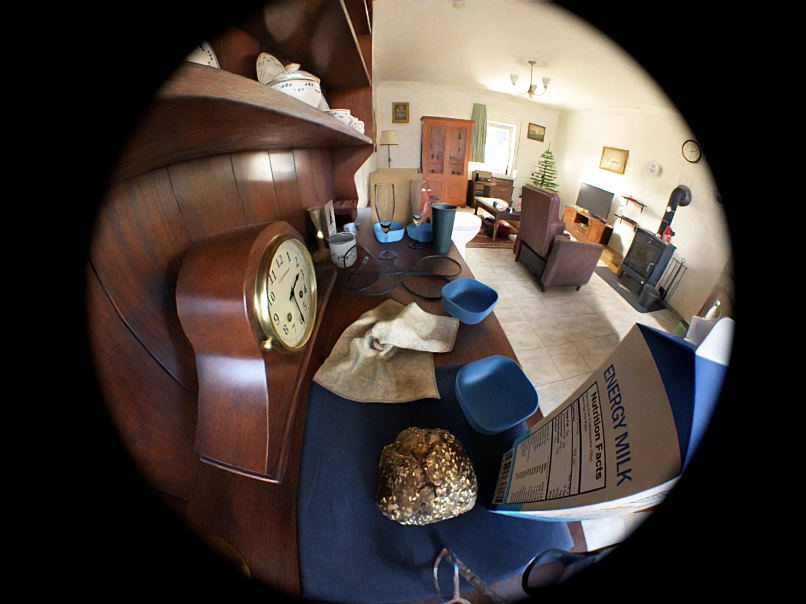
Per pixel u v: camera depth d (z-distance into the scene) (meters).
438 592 0.078
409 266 0.565
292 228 0.275
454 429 0.240
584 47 0.853
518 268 2.387
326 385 0.273
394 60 2.111
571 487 0.072
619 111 1.886
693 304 1.318
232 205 0.284
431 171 4.118
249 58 0.197
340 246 0.503
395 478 0.172
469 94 3.315
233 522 0.113
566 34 0.785
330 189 0.873
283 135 0.232
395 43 1.605
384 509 0.150
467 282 0.447
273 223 0.223
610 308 1.783
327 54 0.341
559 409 0.130
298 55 0.311
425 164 3.939
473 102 3.426
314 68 0.412
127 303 0.107
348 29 0.241
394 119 3.609
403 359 0.328
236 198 0.292
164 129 0.052
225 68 0.158
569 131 3.308
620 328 1.535
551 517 0.097
